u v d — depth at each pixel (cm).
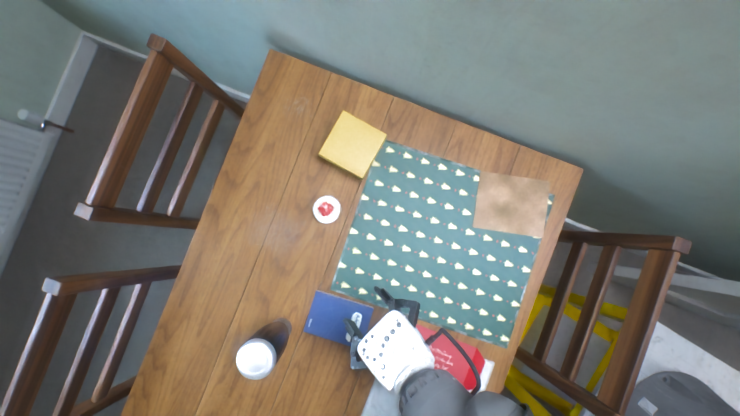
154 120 171.0
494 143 94.9
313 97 95.4
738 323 148.7
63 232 169.1
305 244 94.0
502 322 93.3
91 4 123.2
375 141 86.7
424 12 61.6
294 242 94.0
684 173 81.3
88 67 171.5
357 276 93.7
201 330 93.3
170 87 171.5
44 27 147.1
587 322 92.7
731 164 70.9
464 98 86.5
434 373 55.9
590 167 97.5
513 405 49.0
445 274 93.7
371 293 93.6
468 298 93.5
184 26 110.2
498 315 93.3
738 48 45.5
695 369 90.4
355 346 67.2
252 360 69.0
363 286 93.6
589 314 93.0
